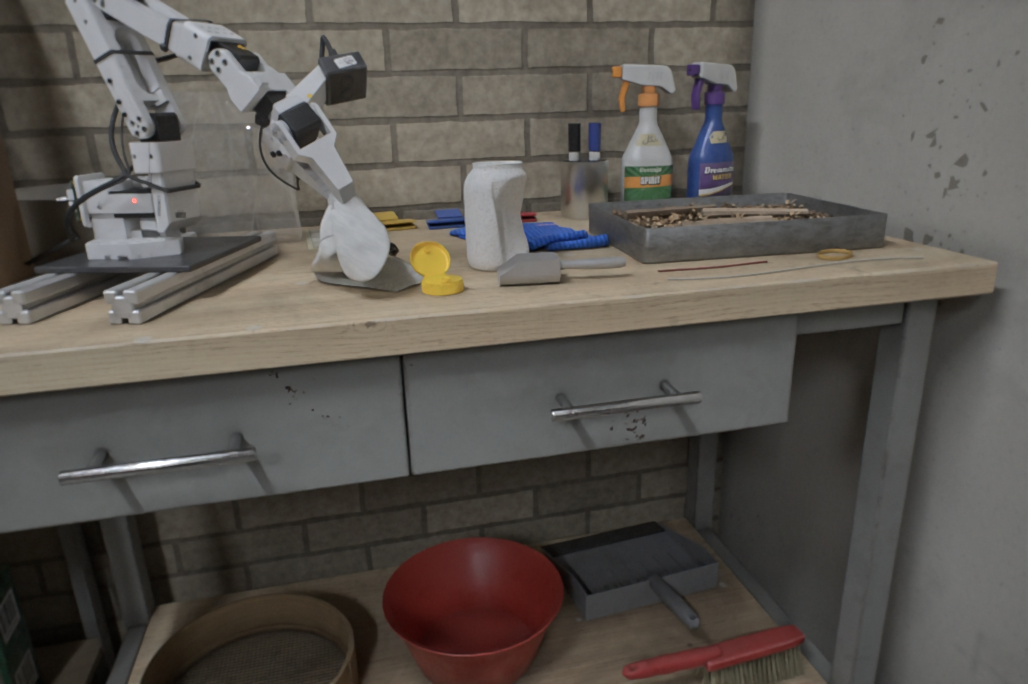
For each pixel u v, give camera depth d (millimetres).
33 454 598
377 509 1301
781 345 744
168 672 1026
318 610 1108
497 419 691
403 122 1111
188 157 722
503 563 1165
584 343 689
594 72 1157
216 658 1087
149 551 1222
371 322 612
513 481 1351
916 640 969
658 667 952
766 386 755
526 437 705
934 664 941
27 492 607
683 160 1239
